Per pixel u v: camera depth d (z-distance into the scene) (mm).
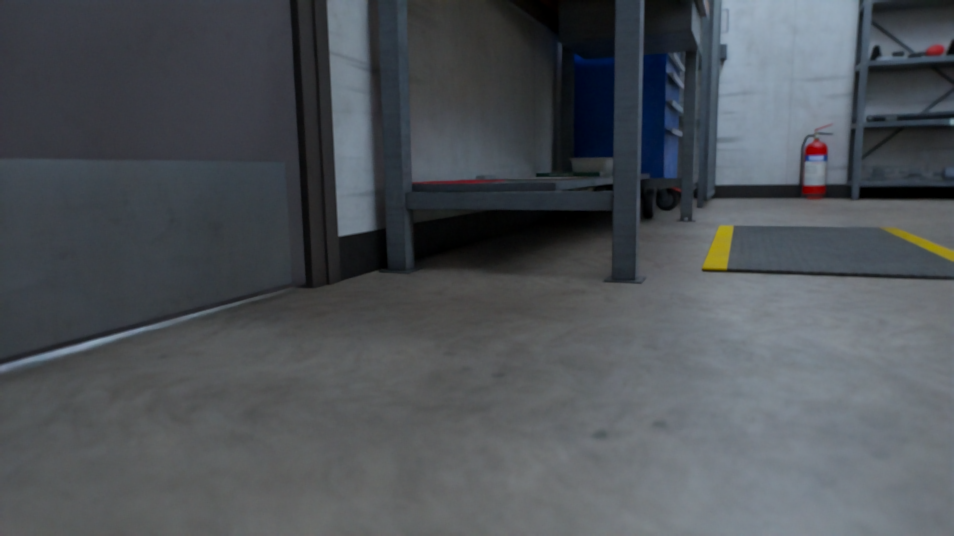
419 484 527
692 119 2939
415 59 1820
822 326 1019
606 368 824
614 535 450
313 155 1404
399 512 485
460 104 2119
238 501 505
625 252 1432
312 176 1403
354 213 1563
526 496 505
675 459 565
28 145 856
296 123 1362
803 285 1367
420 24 1840
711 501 494
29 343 865
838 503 488
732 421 647
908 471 537
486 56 2313
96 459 585
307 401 723
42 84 870
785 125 4825
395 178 1601
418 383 778
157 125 1041
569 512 481
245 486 529
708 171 4217
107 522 479
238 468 562
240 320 1128
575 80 3227
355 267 1572
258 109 1254
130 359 901
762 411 672
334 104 1470
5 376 834
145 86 1018
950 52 4299
